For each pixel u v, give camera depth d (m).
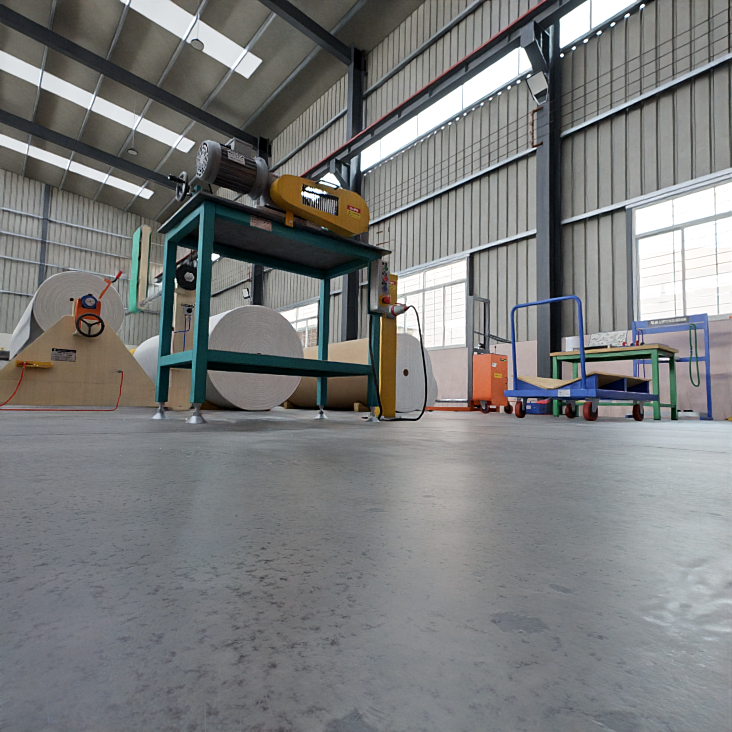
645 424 2.942
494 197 9.999
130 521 0.277
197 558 0.213
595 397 3.630
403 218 12.204
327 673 0.125
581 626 0.156
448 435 1.203
